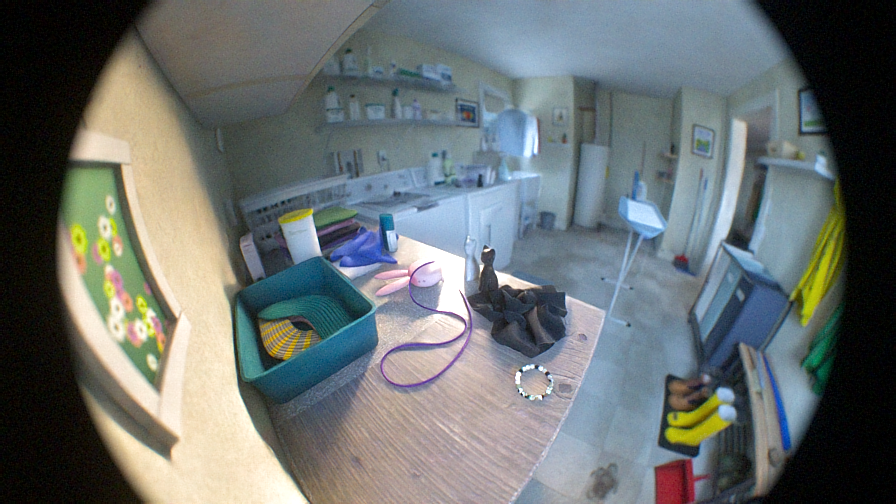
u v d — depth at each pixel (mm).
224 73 183
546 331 399
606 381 1079
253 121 960
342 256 721
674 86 1482
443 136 2282
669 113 2075
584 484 582
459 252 1702
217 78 184
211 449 69
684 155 1726
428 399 297
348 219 747
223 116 359
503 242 2064
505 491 168
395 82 1644
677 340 1184
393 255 735
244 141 964
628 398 929
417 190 1758
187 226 209
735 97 761
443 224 1482
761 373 296
